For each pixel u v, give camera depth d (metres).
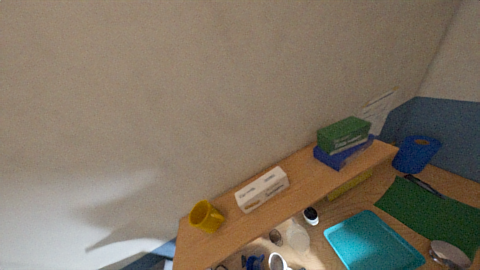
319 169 0.431
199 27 0.245
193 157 0.382
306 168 0.453
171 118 0.308
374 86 0.500
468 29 0.445
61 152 0.268
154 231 0.484
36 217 0.315
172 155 0.356
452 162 0.639
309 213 0.679
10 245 0.328
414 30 0.428
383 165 0.807
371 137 0.392
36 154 0.256
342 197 0.757
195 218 0.401
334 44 0.356
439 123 0.614
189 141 0.352
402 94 0.594
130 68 0.240
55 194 0.304
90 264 0.456
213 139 0.375
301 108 0.430
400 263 0.506
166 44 0.241
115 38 0.216
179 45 0.248
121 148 0.303
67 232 0.364
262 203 0.412
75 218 0.351
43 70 0.207
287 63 0.337
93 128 0.266
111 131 0.280
